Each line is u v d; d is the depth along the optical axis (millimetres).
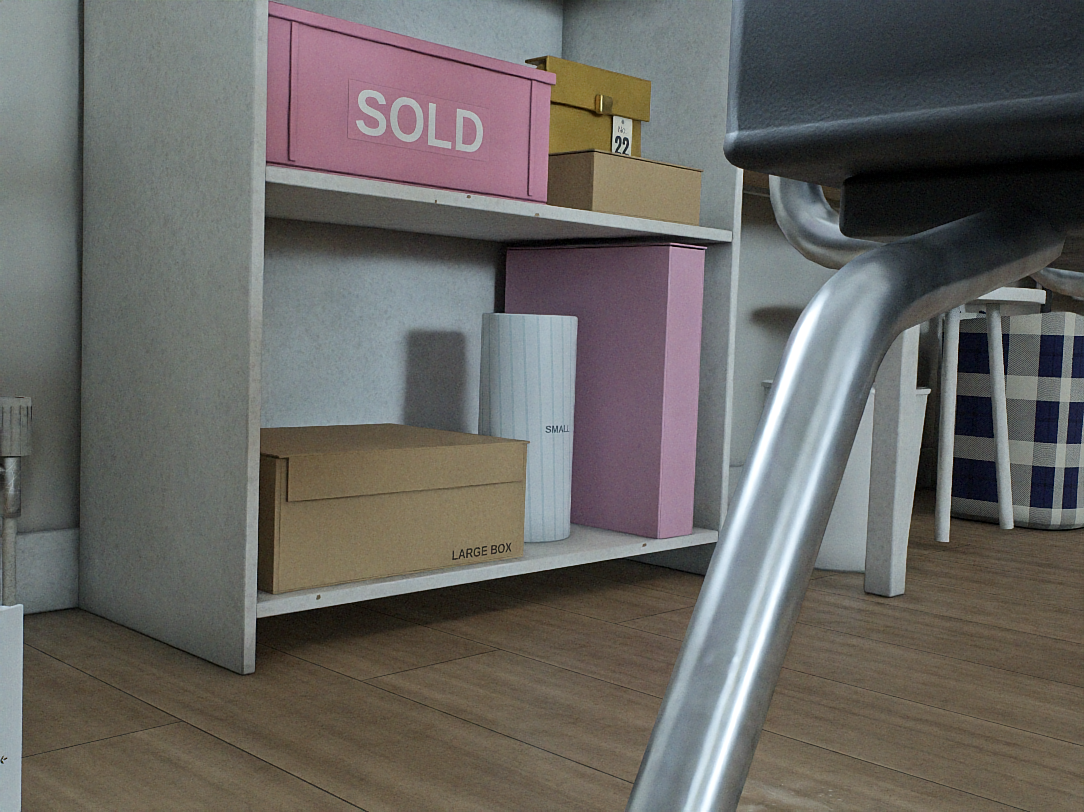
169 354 1282
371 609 1494
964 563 1958
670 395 1660
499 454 1453
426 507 1384
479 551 1448
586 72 1625
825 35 362
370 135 1284
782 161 376
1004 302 2161
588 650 1339
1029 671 1323
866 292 285
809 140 366
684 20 1777
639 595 1629
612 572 1777
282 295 1612
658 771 253
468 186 1387
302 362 1642
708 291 1757
